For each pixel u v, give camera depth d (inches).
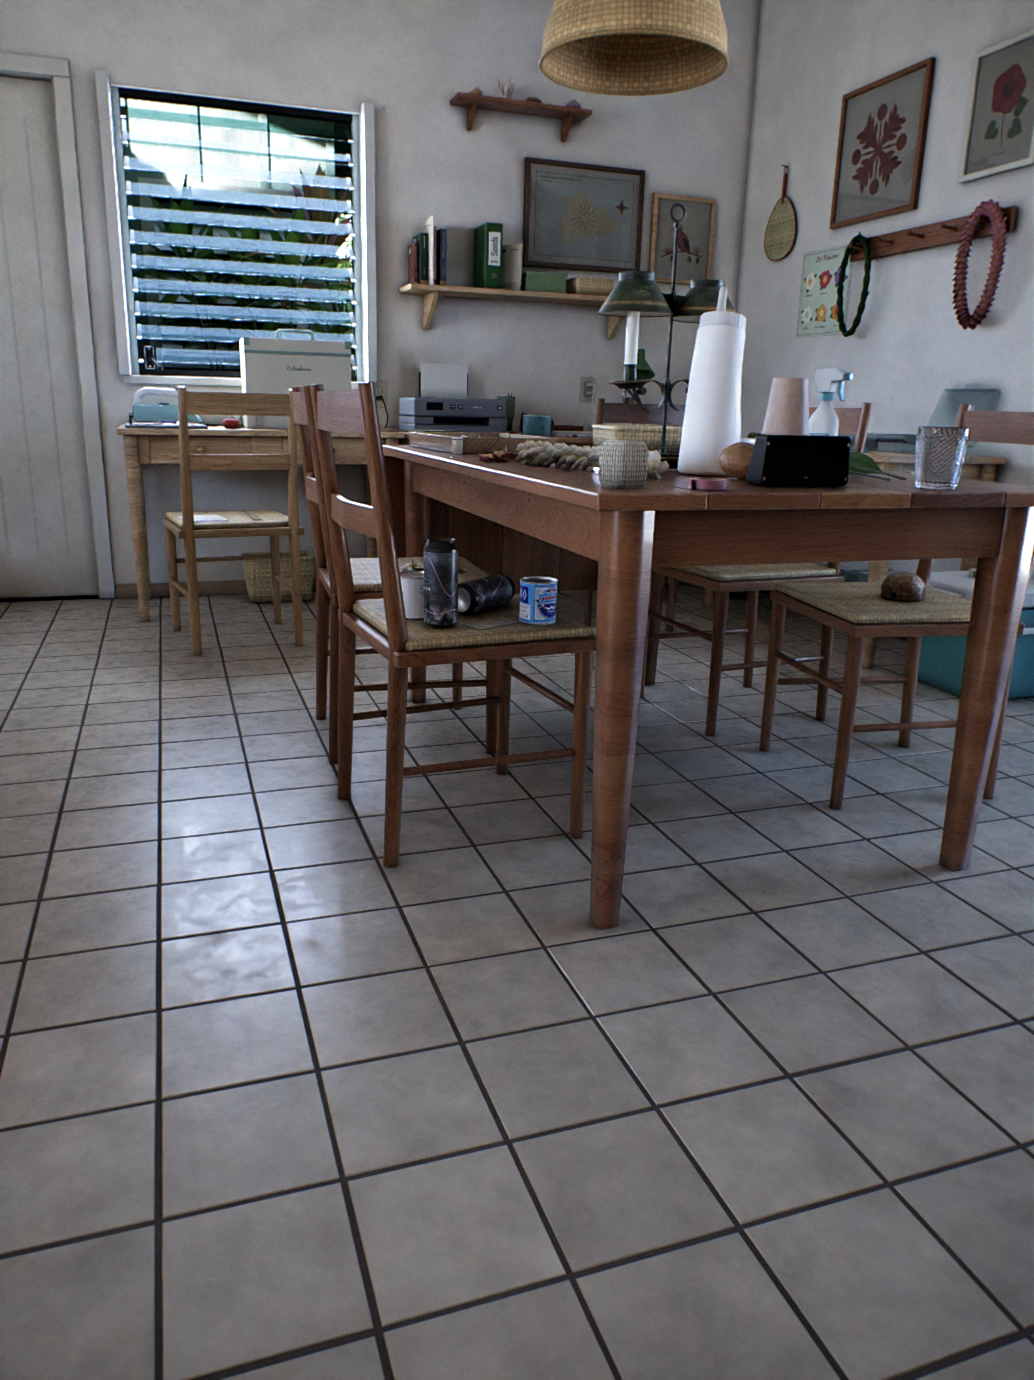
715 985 60.29
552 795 89.18
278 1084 50.55
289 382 155.82
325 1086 50.50
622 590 59.34
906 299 149.60
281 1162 45.37
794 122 172.23
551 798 88.38
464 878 73.07
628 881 73.29
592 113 174.45
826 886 73.24
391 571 68.04
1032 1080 52.28
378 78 161.62
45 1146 45.89
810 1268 40.43
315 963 61.53
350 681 84.00
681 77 92.17
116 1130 47.04
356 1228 41.90
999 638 70.56
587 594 149.75
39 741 99.33
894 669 136.18
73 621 152.00
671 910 69.16
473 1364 36.00
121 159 153.48
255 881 71.78
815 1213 43.23
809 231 170.51
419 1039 54.45
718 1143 47.26
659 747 102.38
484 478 74.86
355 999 57.93
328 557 89.64
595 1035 55.20
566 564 120.89
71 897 68.75
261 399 127.46
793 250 175.16
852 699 84.37
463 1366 35.91
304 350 155.26
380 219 167.70
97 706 110.99
